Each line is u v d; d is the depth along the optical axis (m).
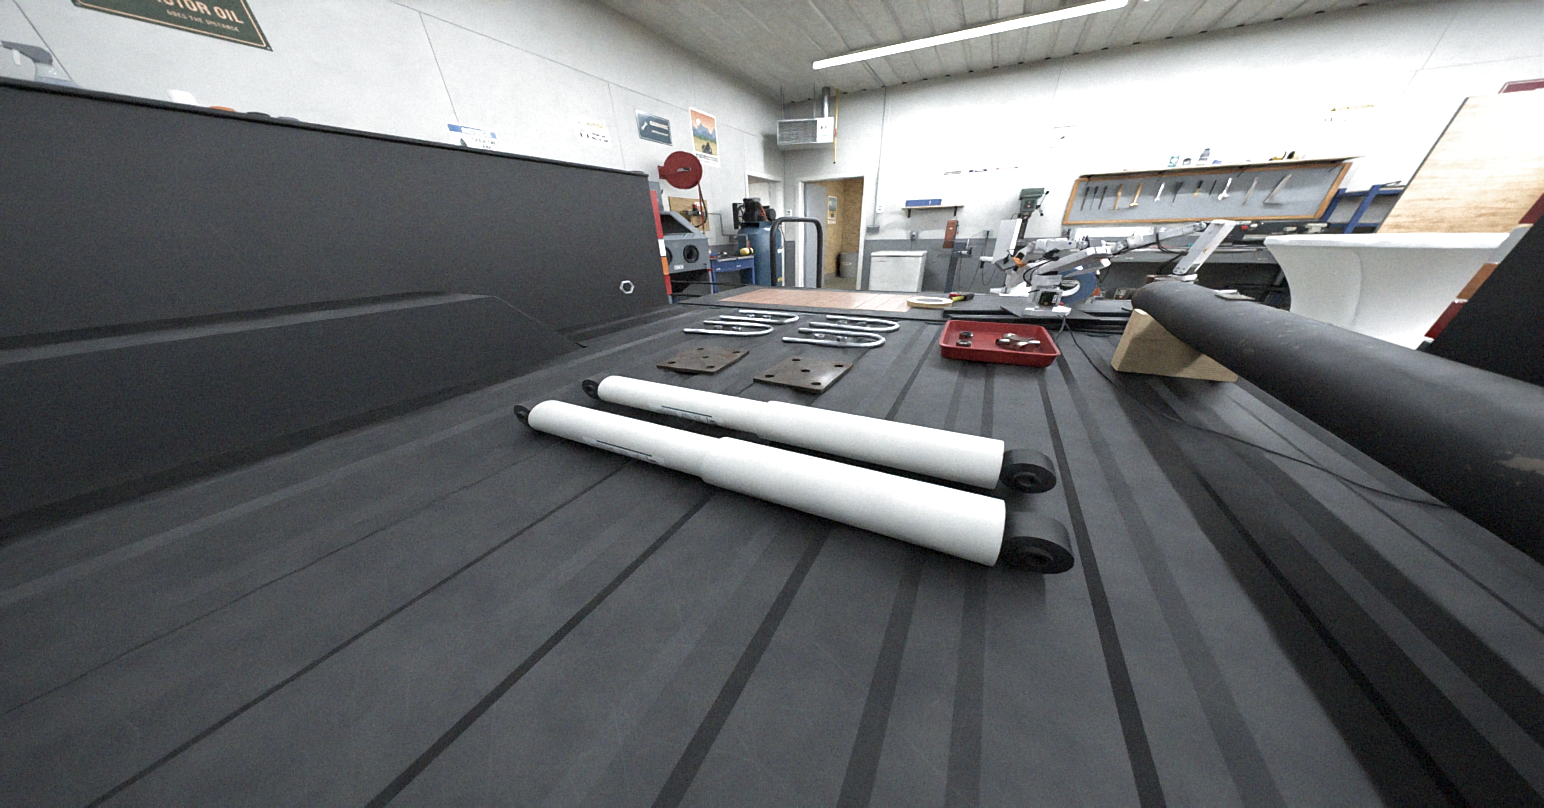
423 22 2.074
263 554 0.313
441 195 0.786
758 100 4.776
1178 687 0.214
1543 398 0.220
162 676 0.225
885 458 0.386
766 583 0.283
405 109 2.082
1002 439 0.456
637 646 0.236
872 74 4.369
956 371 0.675
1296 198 3.743
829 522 0.336
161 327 0.491
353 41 1.877
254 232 0.598
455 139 2.291
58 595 0.286
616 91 3.119
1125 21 3.329
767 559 0.303
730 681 0.220
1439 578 0.268
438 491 0.394
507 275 0.925
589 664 0.226
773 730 0.195
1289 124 3.578
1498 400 0.227
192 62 1.531
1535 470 0.191
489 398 0.605
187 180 0.540
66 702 0.213
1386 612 0.248
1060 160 4.350
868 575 0.281
